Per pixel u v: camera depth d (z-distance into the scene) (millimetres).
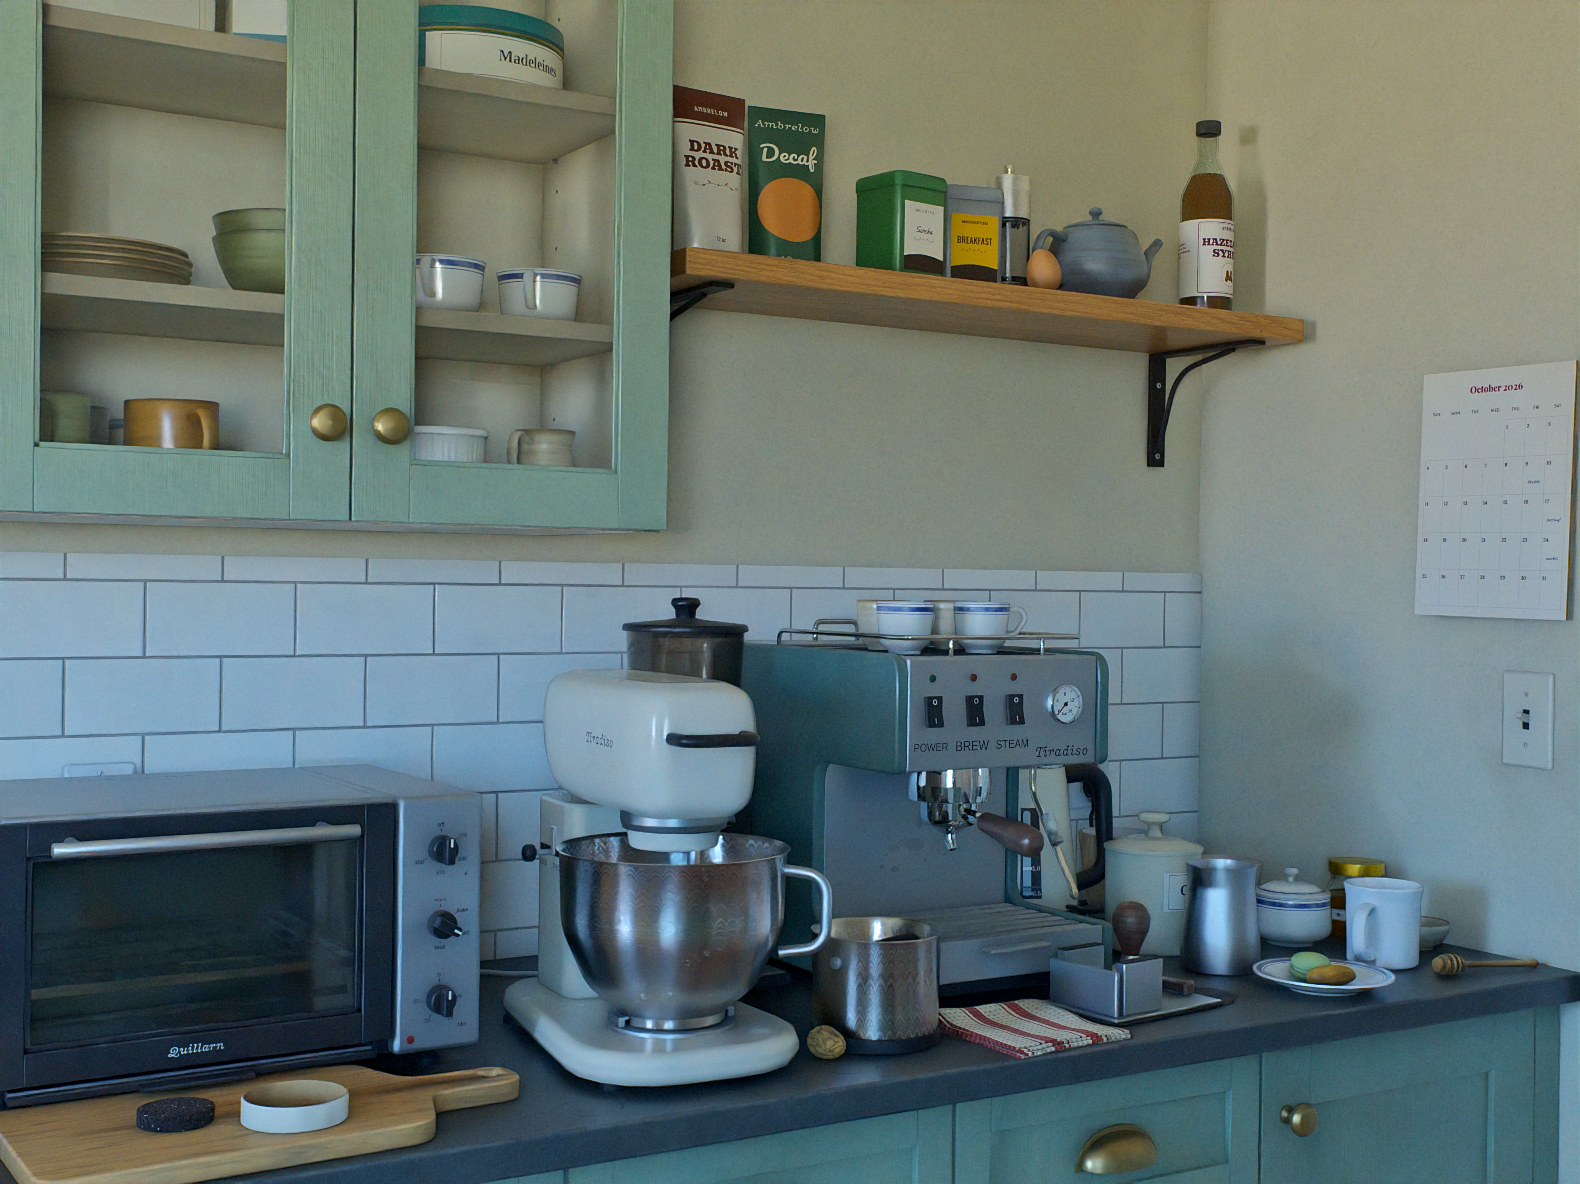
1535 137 2210
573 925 1624
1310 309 2508
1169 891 2187
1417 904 2142
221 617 1953
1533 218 2211
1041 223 2526
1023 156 2508
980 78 2469
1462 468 2277
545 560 2153
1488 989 2051
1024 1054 1719
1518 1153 2134
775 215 2176
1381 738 2398
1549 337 2190
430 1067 1655
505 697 2120
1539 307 2202
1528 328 2215
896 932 1830
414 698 2064
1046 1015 1852
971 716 1909
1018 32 2501
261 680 1976
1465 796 2286
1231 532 2630
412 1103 1480
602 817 1777
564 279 1932
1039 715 1965
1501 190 2249
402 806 1614
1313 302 2503
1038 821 2289
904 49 2405
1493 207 2259
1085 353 2570
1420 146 2353
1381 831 2397
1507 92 2244
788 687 2045
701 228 2092
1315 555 2496
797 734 2028
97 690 1890
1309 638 2504
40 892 1712
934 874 2087
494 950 2118
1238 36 2628
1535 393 2192
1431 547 2313
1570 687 2162
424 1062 1660
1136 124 2612
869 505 2387
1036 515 2529
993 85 2480
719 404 2270
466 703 2096
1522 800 2217
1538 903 2197
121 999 1683
